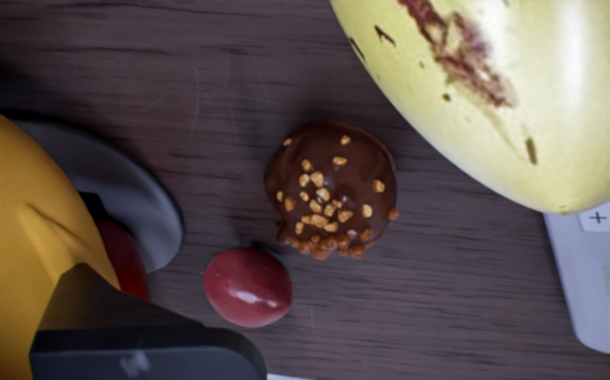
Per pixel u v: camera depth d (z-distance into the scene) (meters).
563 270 0.351
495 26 0.177
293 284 0.423
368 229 0.349
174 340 0.179
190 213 0.406
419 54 0.185
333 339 0.443
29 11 0.351
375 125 0.354
